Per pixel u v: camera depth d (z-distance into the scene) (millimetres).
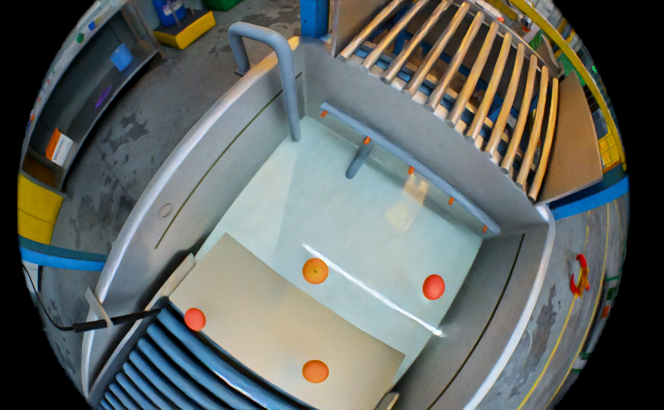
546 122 418
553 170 340
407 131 531
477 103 1474
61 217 1121
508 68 505
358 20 398
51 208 999
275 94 528
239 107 443
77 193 1185
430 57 401
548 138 362
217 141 451
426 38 644
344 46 442
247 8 1693
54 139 818
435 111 426
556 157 339
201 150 420
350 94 543
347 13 345
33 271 726
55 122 893
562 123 332
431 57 400
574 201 297
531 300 336
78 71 879
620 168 117
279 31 1574
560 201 352
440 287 464
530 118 663
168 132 1318
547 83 388
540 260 363
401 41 1163
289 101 509
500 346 330
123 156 1271
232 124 460
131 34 1219
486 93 388
